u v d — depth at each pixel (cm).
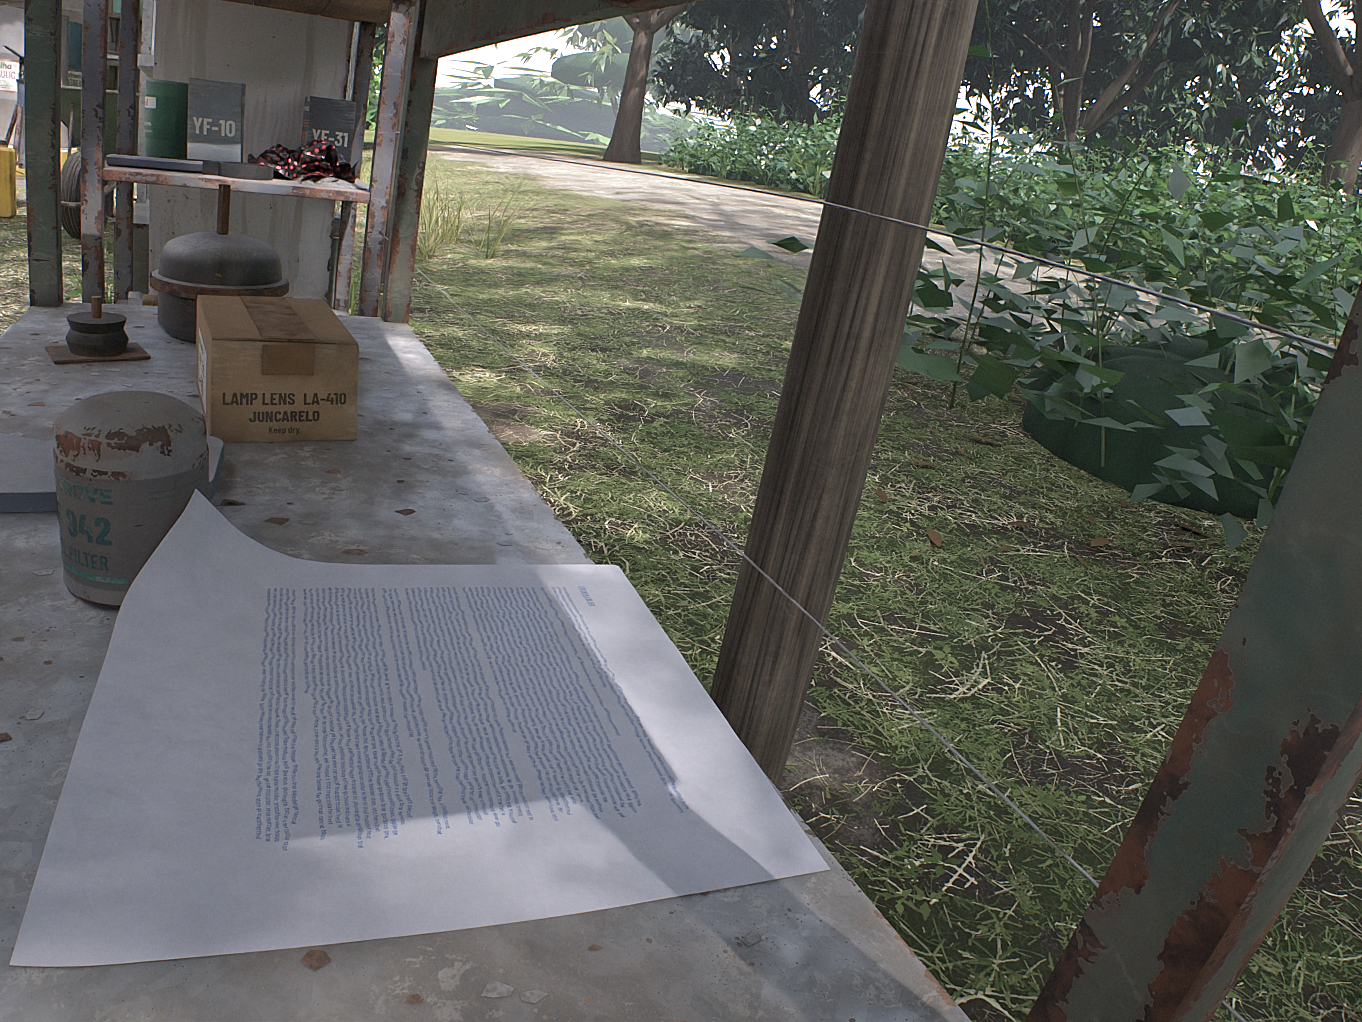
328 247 207.3
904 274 66.5
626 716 50.6
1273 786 20.2
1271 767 20.3
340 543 63.9
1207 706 21.9
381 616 55.5
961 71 62.6
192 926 31.2
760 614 76.8
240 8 174.5
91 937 29.5
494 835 39.7
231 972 29.9
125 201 175.9
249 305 87.1
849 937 37.6
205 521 52.4
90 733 39.1
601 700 51.7
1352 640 18.6
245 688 45.7
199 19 171.9
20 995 26.7
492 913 35.4
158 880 32.8
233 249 105.0
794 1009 33.4
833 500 72.6
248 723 43.1
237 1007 28.6
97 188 135.6
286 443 80.5
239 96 151.6
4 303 217.4
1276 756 20.2
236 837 35.9
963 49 61.0
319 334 81.1
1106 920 24.5
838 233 65.9
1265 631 20.5
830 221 66.5
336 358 80.4
